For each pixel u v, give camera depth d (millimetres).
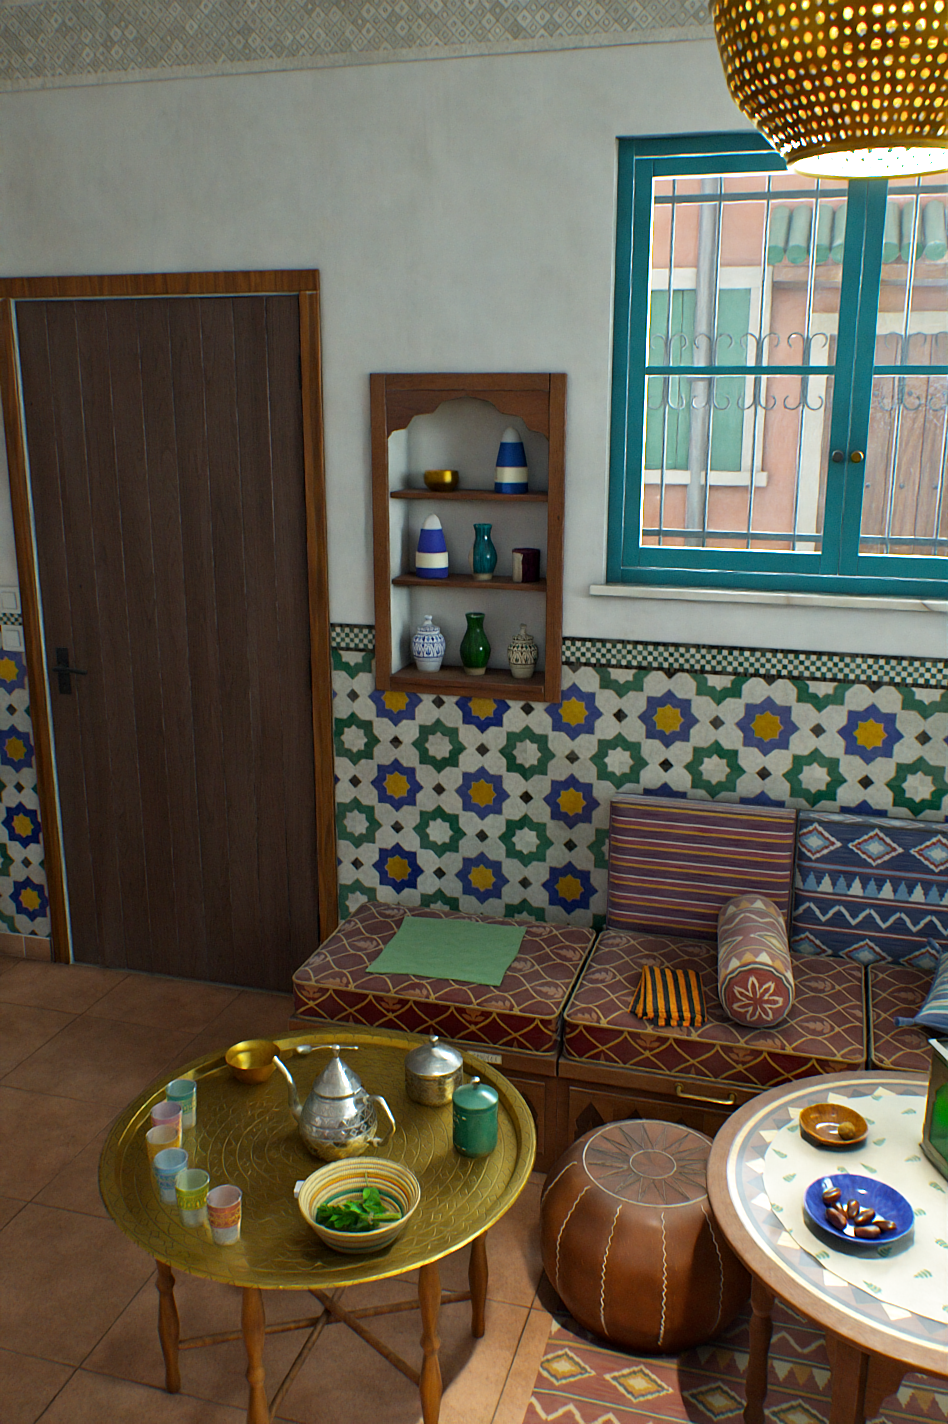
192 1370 2358
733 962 2771
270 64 3134
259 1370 2031
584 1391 2305
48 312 3488
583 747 3352
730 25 1110
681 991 2889
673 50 2867
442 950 3157
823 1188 1994
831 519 3079
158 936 3918
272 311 3301
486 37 2973
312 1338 2275
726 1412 2257
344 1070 2212
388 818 3575
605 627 3255
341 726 3544
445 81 3028
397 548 3429
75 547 3652
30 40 3299
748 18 1082
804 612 3100
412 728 3482
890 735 3112
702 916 3249
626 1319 2336
